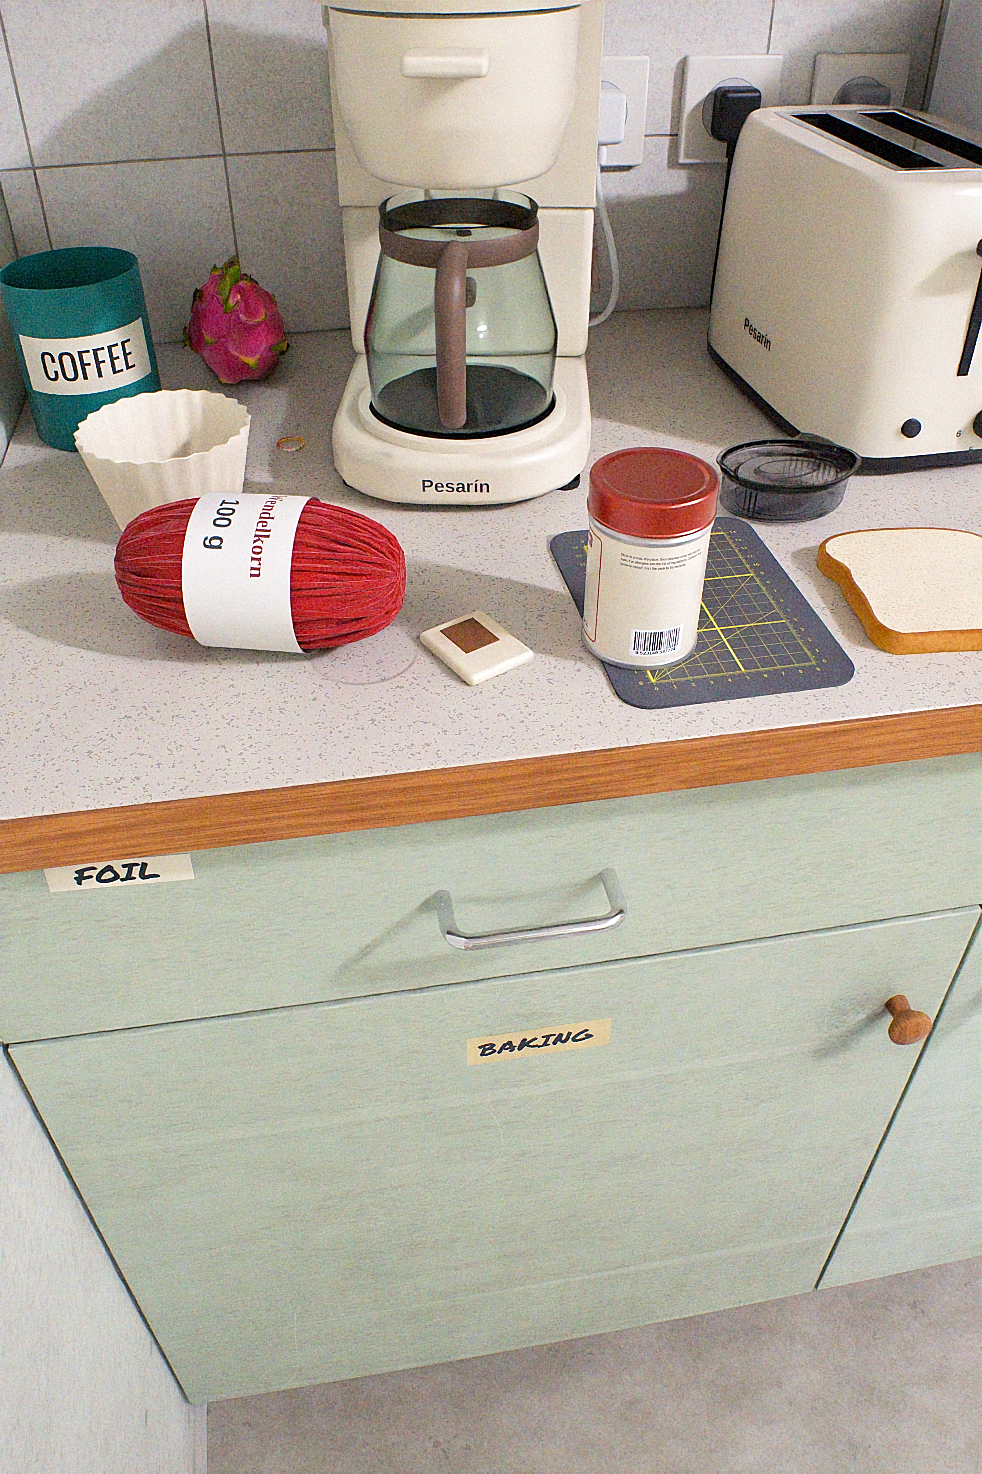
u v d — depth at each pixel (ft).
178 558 1.827
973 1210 3.450
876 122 2.555
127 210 2.907
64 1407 2.205
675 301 3.333
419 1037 2.322
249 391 2.880
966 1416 3.631
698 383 2.908
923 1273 4.013
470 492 2.319
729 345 2.844
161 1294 2.867
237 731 1.821
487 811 1.813
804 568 2.201
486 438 2.304
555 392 2.485
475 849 1.989
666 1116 2.712
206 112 2.792
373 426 2.359
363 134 1.991
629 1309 3.455
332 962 2.120
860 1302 3.937
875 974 2.474
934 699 1.879
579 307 2.611
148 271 3.016
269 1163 2.539
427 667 1.952
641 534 1.757
